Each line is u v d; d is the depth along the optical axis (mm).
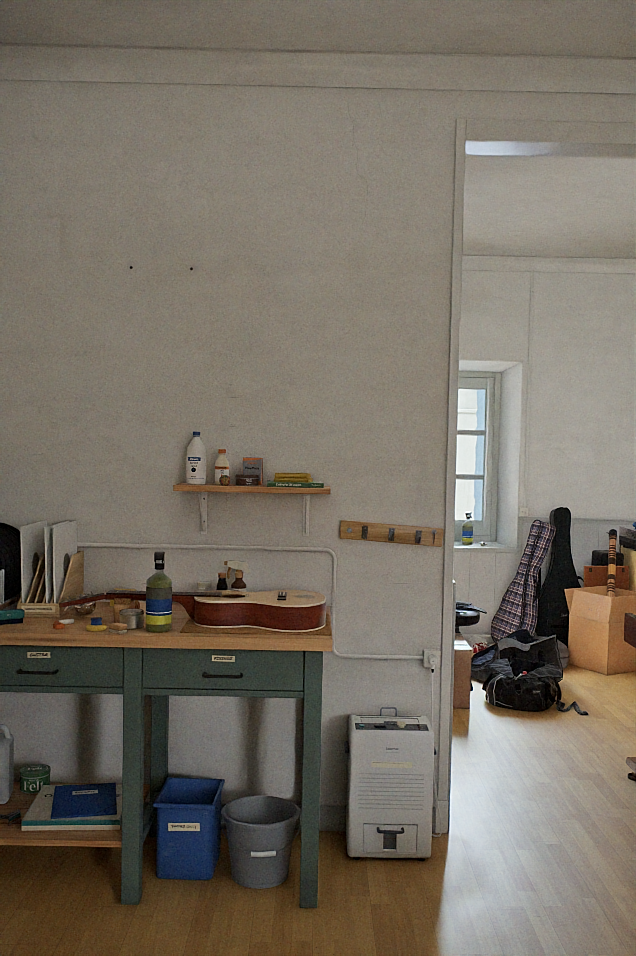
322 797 3687
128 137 3568
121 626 3025
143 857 3413
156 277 3593
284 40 3385
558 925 2989
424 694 3669
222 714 3671
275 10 3152
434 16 3172
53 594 3312
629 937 2925
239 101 3563
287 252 3589
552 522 7112
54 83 3558
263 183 3577
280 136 3569
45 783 3506
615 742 4874
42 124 3565
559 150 3656
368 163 3575
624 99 3566
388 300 3599
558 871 3371
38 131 3566
